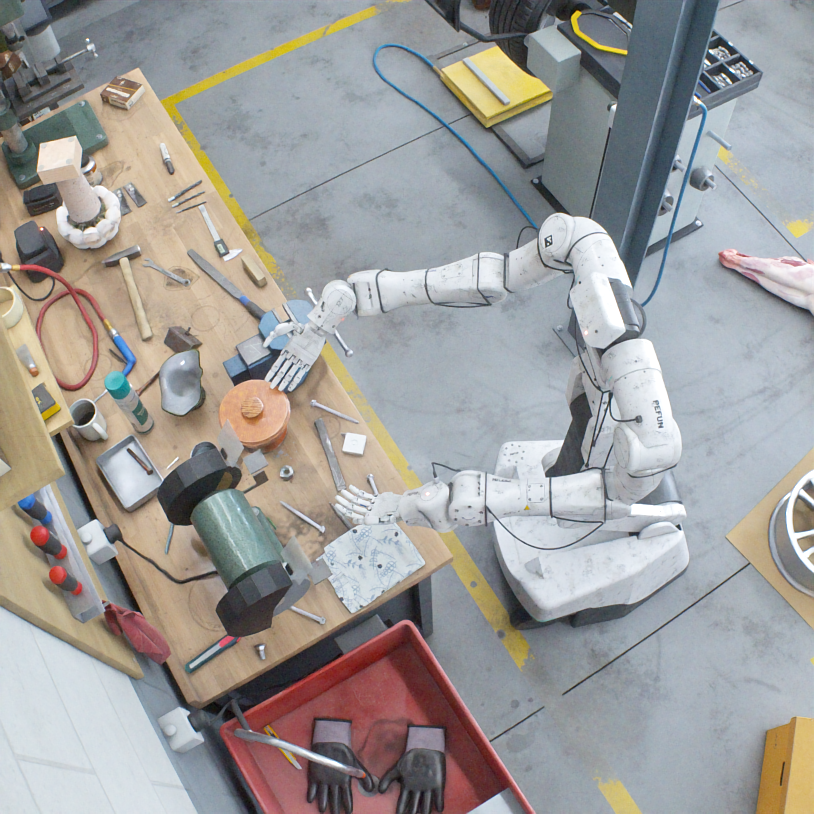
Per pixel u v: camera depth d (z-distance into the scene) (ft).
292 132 12.748
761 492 10.108
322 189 12.245
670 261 11.549
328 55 13.461
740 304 11.233
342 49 13.511
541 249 5.934
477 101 12.512
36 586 4.192
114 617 5.101
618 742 8.961
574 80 9.818
